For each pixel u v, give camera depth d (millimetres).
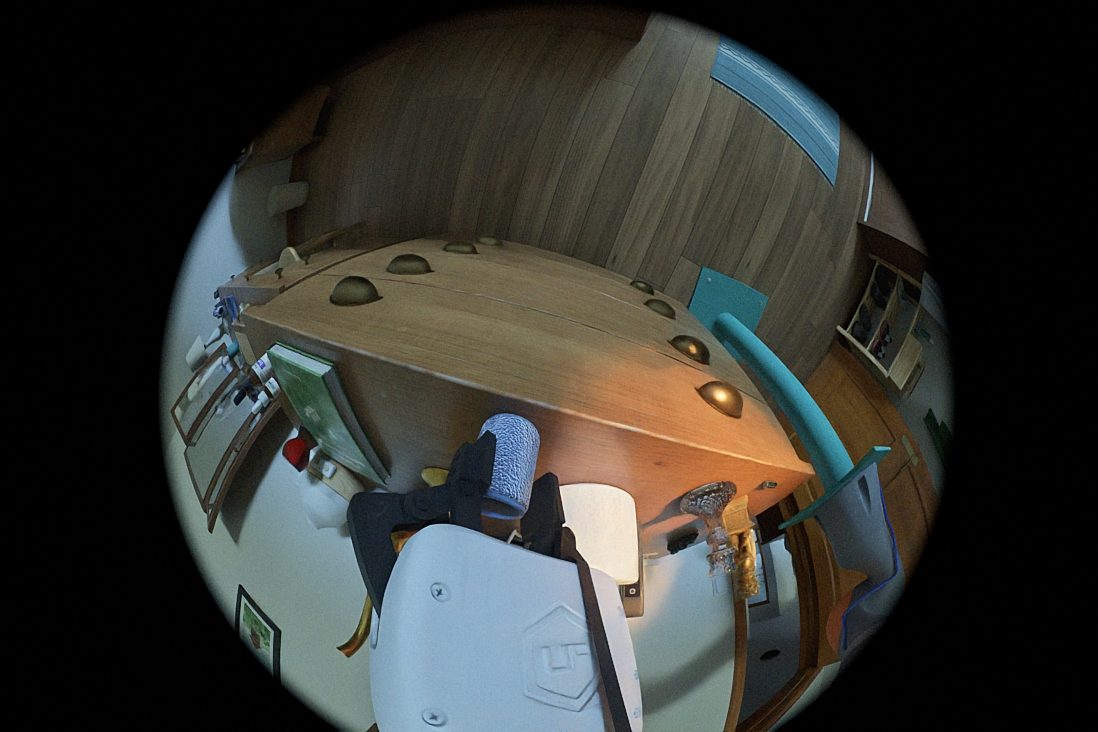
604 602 70
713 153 413
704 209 610
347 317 175
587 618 57
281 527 238
